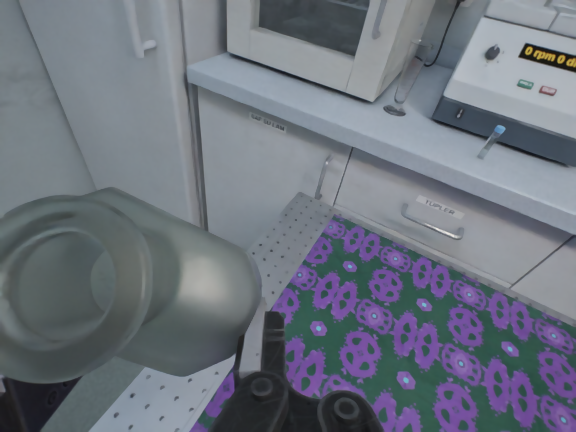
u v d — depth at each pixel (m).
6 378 0.075
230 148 0.881
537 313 0.567
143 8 0.699
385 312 0.528
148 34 0.736
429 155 0.593
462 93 0.634
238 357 0.081
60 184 1.319
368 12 0.605
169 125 0.896
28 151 1.152
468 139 0.663
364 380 0.444
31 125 1.123
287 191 0.869
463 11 0.936
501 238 0.639
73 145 1.295
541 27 0.580
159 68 0.783
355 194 0.758
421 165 0.601
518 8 0.580
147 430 0.372
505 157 0.627
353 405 0.064
